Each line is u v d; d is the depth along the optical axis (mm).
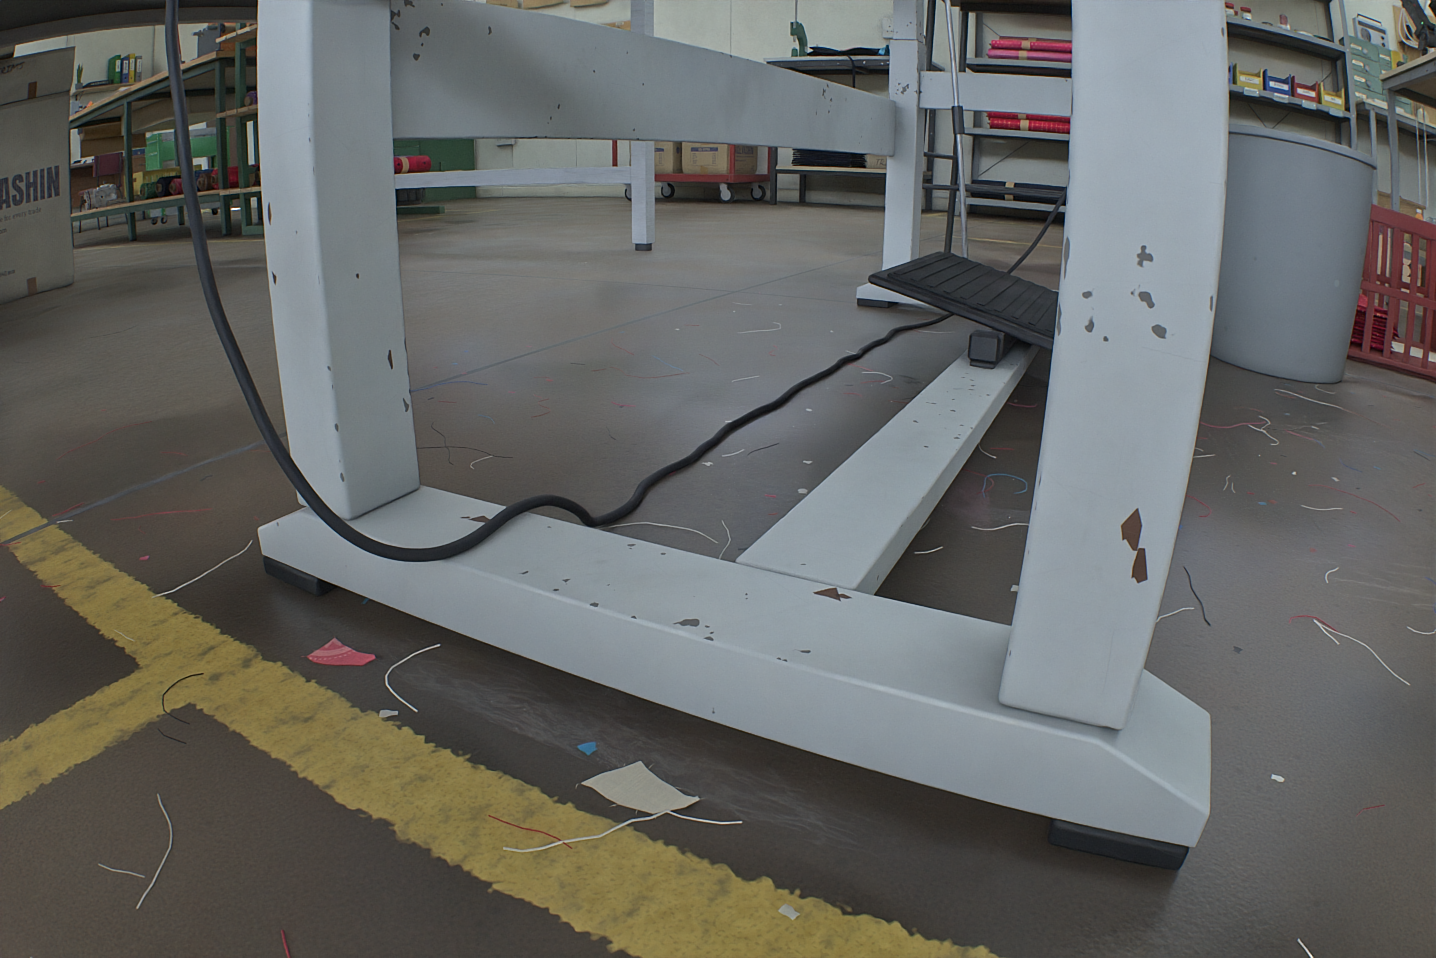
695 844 296
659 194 5530
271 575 486
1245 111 3672
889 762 310
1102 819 273
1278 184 919
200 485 629
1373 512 568
